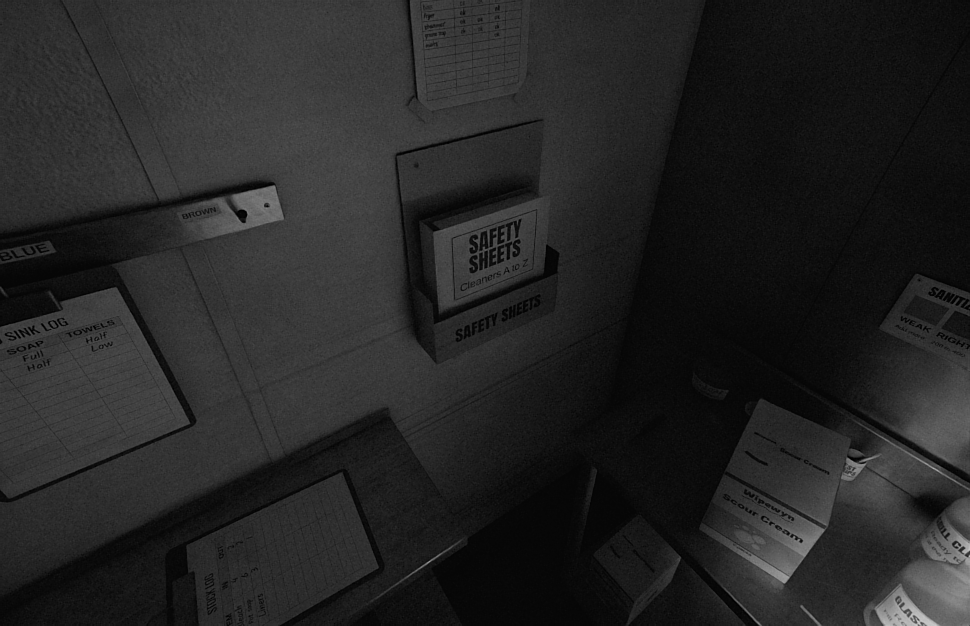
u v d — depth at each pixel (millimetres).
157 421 801
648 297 1459
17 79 557
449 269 932
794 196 1031
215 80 645
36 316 637
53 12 547
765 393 1218
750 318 1208
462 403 1300
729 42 1036
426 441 1297
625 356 1637
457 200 945
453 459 1413
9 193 599
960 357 906
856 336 1030
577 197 1140
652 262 1400
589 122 1041
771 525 859
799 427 932
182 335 791
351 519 959
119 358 720
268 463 1029
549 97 950
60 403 710
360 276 918
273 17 646
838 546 958
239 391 902
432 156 866
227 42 633
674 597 1483
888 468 1053
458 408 1302
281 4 644
